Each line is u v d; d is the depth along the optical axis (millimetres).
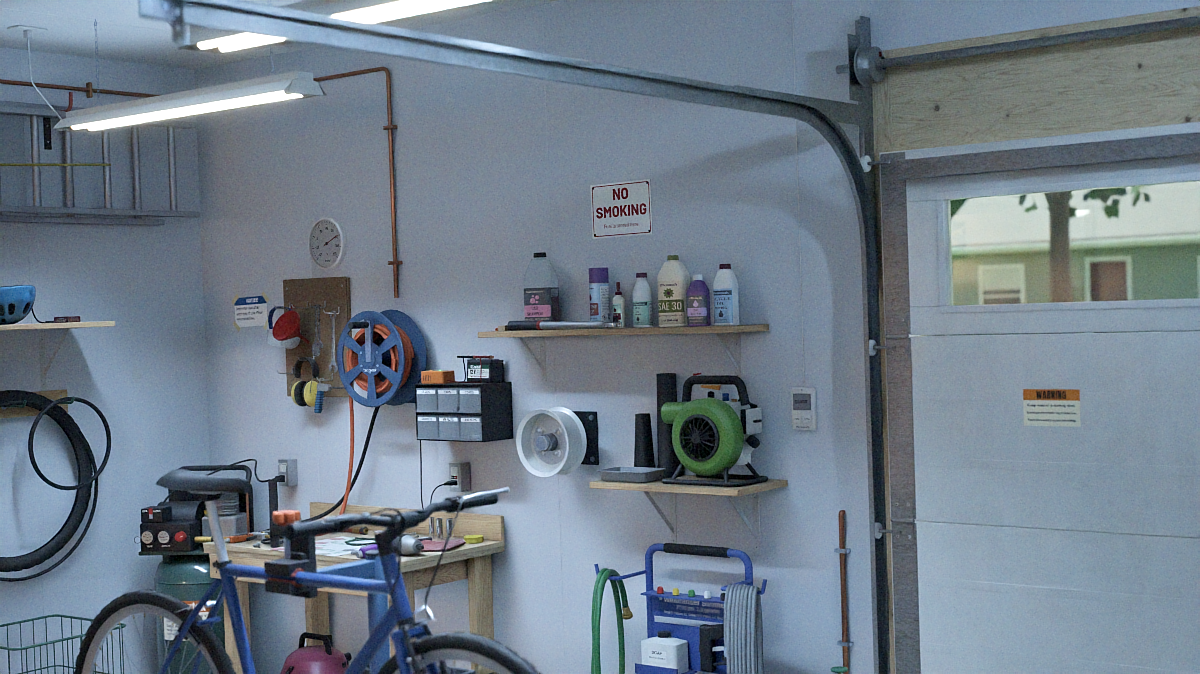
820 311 4836
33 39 5812
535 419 5338
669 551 5062
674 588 5017
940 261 4520
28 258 6025
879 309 4658
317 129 6187
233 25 2853
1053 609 4358
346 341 5897
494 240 5642
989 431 4454
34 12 5310
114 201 6325
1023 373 4386
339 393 6129
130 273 6378
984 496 4471
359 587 3492
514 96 5559
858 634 4795
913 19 4610
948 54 4452
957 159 4429
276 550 5592
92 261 6242
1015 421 4406
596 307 5241
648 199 5216
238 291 6515
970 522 4500
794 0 4851
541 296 5378
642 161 5228
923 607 4600
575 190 5406
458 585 5813
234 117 6490
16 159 5991
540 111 5487
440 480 5849
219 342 6603
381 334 5791
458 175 5737
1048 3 4359
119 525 6322
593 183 5357
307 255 6248
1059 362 4322
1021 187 4363
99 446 6256
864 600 4779
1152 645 4194
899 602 4645
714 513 5104
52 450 6092
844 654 4804
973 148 4452
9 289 5672
